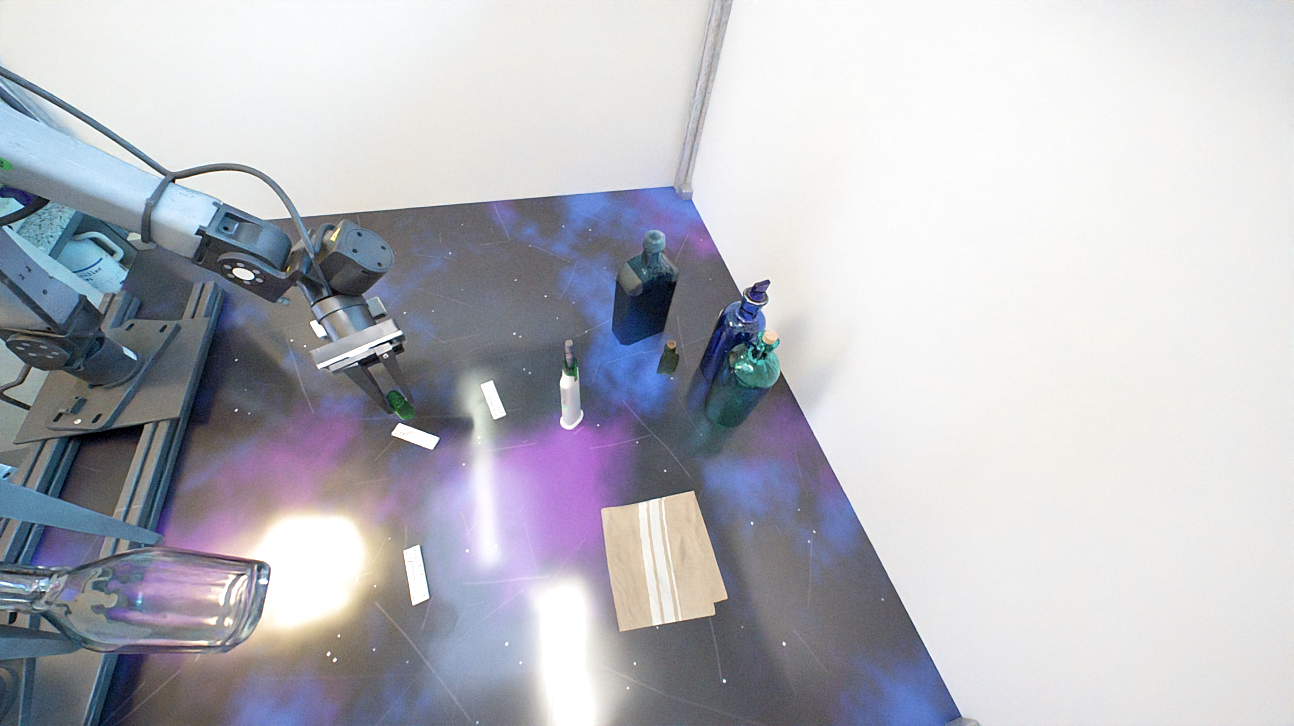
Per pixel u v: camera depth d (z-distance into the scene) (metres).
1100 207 0.324
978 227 0.411
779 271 0.740
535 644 0.528
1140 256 0.308
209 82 0.669
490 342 0.762
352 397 0.681
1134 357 0.320
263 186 0.817
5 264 0.446
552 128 0.867
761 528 0.631
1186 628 0.318
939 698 0.538
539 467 0.649
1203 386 0.289
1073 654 0.395
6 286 0.437
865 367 0.584
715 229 0.946
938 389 0.483
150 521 0.551
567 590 0.563
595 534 0.604
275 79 0.687
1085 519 0.368
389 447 0.644
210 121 0.711
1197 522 0.303
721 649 0.544
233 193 0.814
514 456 0.654
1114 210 0.317
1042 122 0.349
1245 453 0.277
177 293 0.756
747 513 0.641
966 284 0.432
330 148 0.792
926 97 0.438
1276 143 0.246
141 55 0.624
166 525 0.561
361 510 0.593
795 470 0.685
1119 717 0.369
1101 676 0.377
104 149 0.706
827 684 0.534
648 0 0.727
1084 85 0.321
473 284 0.831
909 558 0.567
